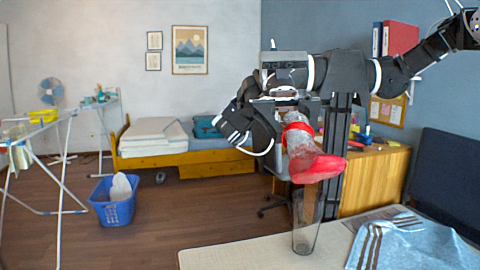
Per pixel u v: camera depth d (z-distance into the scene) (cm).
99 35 323.1
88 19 312.9
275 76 48.5
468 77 109.0
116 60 338.8
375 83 63.9
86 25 314.2
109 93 331.2
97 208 178.4
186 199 237.4
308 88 66.9
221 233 185.7
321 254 58.2
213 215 210.7
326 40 232.3
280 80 47.1
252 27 381.8
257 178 287.7
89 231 177.8
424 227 63.5
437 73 127.7
